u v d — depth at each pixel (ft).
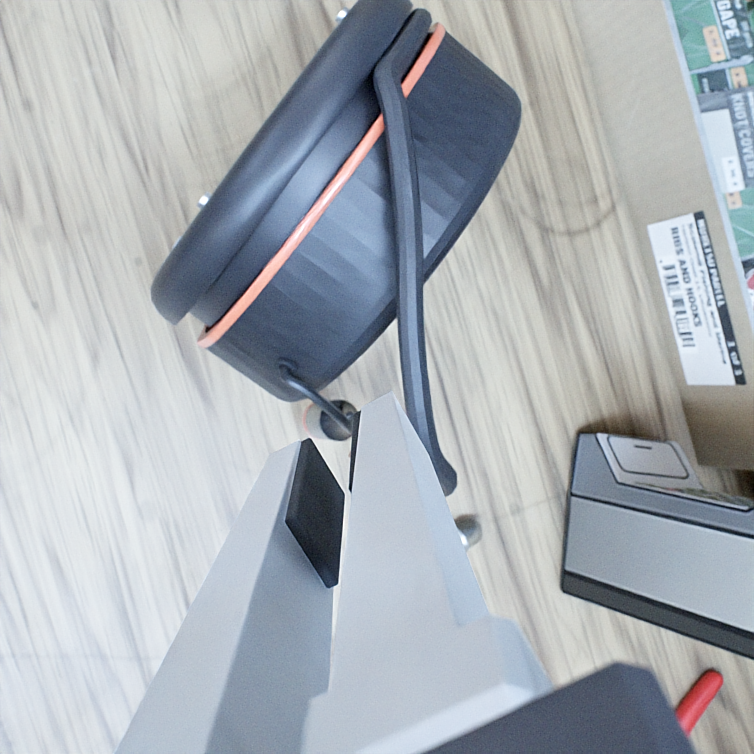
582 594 1.761
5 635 1.571
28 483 1.590
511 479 1.843
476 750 0.174
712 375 1.830
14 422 1.587
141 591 1.636
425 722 0.210
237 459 1.692
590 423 1.897
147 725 0.302
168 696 0.313
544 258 1.881
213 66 1.705
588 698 0.171
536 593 1.849
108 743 1.611
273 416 1.713
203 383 1.679
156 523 1.647
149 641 1.637
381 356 1.776
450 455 1.808
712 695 1.914
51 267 1.613
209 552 1.672
